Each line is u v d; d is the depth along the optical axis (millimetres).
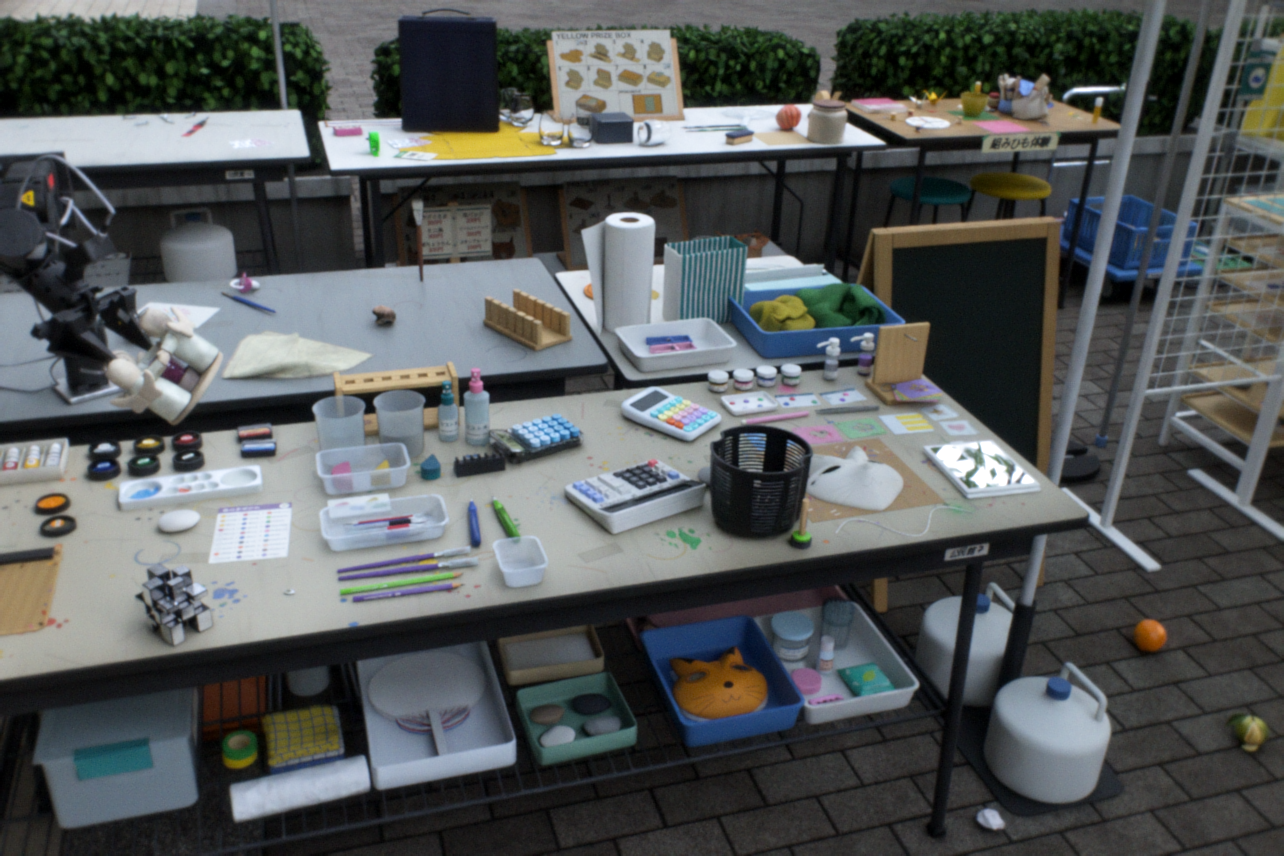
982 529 1773
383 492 1812
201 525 1713
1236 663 2629
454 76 3750
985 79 4831
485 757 1854
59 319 1423
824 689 2069
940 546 1750
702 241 2435
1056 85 4920
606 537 1720
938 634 2451
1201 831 2182
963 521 1792
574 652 2130
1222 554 3032
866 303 2366
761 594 1729
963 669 1962
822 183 4755
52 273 1464
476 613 1557
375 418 2008
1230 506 3244
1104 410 3497
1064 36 4852
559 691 2017
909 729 2402
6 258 1407
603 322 2422
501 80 4240
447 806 1802
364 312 2348
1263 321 3260
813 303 2433
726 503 1706
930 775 2288
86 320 1489
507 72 4249
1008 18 4920
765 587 1725
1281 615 2797
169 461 1875
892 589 2840
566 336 2248
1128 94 1849
